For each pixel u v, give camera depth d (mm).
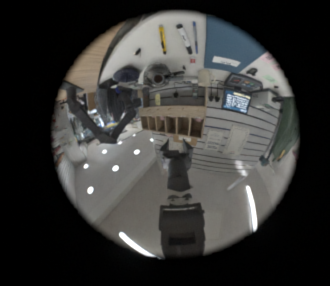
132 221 341
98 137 198
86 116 127
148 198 895
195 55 138
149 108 585
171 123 706
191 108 448
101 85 176
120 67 140
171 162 175
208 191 1015
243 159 545
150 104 756
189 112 466
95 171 983
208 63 160
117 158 1849
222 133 568
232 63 101
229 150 595
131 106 347
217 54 91
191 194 97
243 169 587
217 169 768
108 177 1047
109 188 781
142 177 1377
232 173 688
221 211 504
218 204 671
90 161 1209
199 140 709
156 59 165
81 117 101
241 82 191
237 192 735
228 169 693
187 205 73
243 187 765
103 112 336
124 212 448
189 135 547
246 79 143
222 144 614
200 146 733
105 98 313
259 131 351
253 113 340
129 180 1053
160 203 830
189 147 196
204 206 717
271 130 241
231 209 452
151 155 1959
